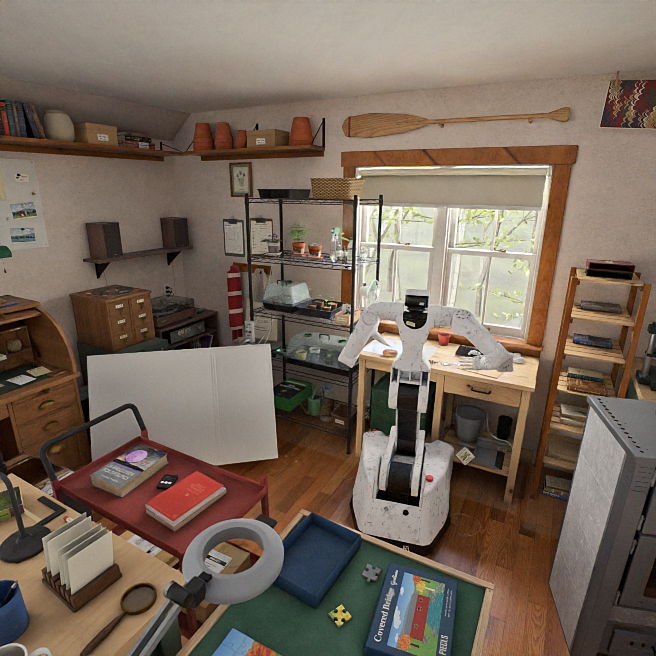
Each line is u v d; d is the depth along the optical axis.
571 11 1.483
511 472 2.542
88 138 2.841
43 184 2.900
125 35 1.768
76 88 2.690
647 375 2.134
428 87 2.647
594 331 2.599
